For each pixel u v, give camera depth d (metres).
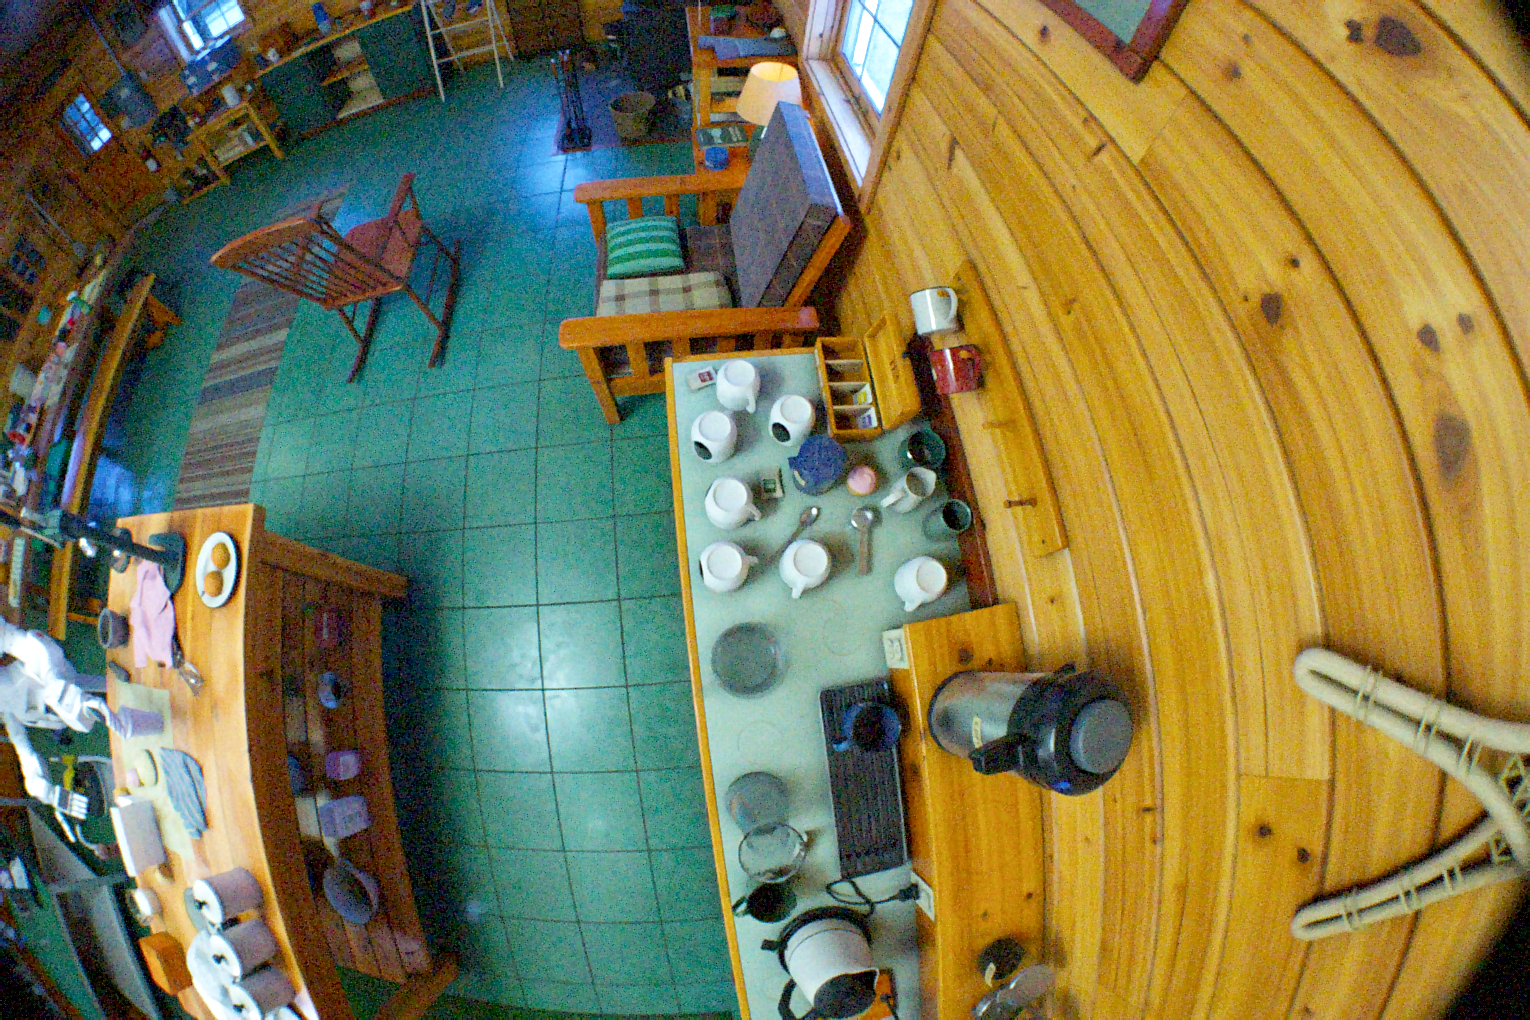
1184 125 0.326
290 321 2.116
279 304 2.157
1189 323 0.402
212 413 1.893
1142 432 0.499
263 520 0.937
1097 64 0.409
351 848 1.150
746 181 1.631
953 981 0.550
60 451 1.524
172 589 0.773
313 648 1.398
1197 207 0.350
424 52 2.544
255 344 2.057
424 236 2.339
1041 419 0.707
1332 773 0.195
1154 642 0.479
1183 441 0.434
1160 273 0.428
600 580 1.792
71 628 1.264
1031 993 0.439
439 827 1.404
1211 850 0.313
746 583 0.936
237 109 2.048
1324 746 0.213
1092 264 0.539
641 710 1.643
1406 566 0.161
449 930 1.238
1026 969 0.466
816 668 0.888
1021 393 0.738
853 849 0.749
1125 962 0.370
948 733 0.653
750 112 1.539
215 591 0.796
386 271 1.576
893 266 1.190
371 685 1.385
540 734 1.582
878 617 0.926
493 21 2.605
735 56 1.585
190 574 0.817
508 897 1.334
